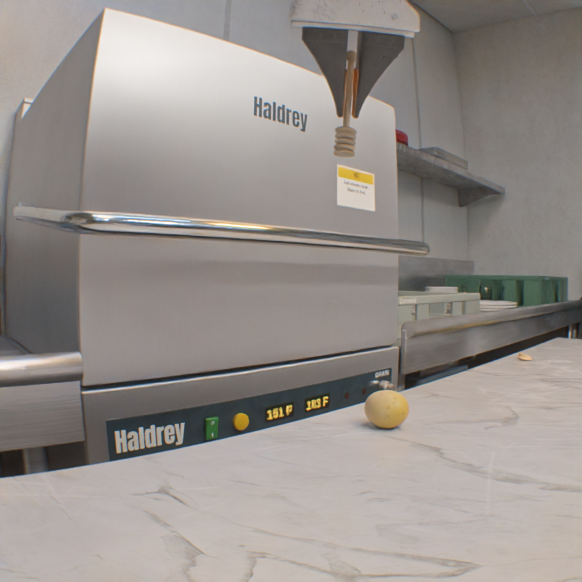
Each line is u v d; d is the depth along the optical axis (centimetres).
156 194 61.9
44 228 69.1
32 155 79.6
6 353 78.8
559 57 217.6
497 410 58.9
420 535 28.9
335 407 86.1
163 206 62.7
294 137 78.5
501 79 247.4
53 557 23.8
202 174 66.7
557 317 180.9
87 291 55.8
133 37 57.4
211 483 38.2
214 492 36.4
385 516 32.2
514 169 247.4
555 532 26.4
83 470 38.5
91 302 56.2
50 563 23.0
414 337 101.6
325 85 83.4
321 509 33.7
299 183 79.6
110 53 55.4
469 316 116.5
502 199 254.5
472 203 269.2
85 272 55.6
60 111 65.4
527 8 218.0
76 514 30.1
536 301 189.2
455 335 114.7
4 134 105.4
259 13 161.7
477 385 74.4
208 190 67.5
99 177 56.2
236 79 69.9
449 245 256.6
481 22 245.7
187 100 64.2
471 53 260.2
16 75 105.3
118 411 58.4
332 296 85.7
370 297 93.1
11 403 47.6
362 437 50.9
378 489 37.1
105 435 57.0
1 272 107.8
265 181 74.6
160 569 24.5
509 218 251.9
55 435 51.2
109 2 121.3
